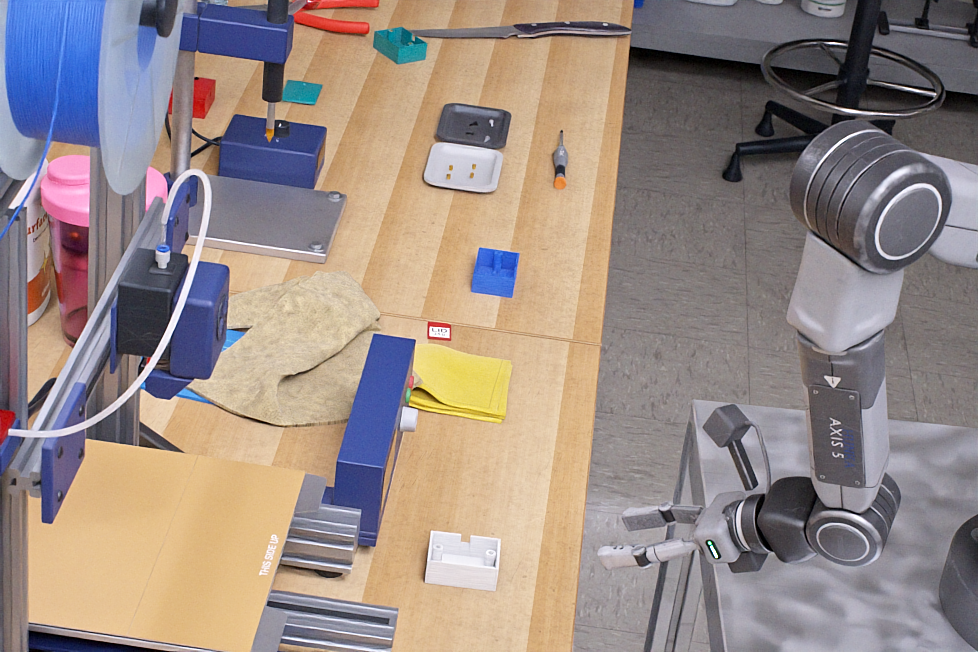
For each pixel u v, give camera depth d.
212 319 1.418
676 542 1.594
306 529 1.697
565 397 2.016
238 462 1.651
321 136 2.350
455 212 2.332
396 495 1.842
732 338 3.892
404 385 1.824
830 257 1.359
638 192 4.389
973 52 4.823
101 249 1.609
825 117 4.845
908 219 1.323
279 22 2.128
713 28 4.772
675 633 2.109
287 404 1.936
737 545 1.571
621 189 4.393
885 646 1.697
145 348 1.435
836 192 1.325
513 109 2.593
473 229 2.301
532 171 2.445
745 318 3.965
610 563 1.629
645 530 3.323
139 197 1.577
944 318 4.053
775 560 1.785
